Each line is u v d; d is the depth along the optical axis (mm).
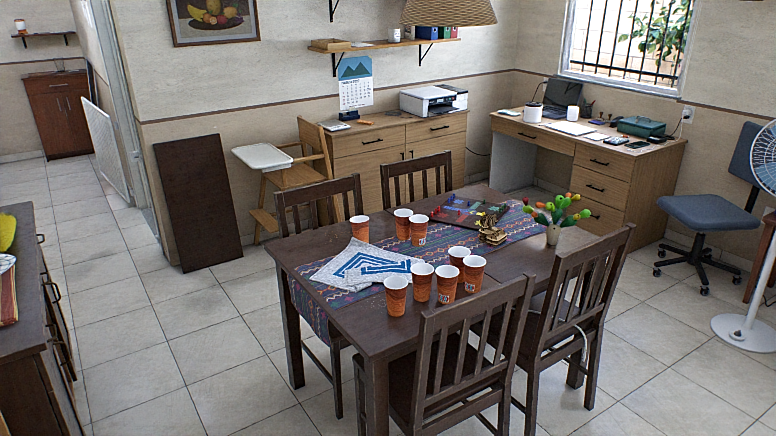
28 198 4557
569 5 4025
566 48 4141
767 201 3173
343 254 2075
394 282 1730
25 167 5284
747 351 2668
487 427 2027
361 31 3664
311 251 2114
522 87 4578
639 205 3437
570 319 1988
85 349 2726
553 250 2105
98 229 3997
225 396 2417
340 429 2237
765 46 2989
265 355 2672
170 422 2280
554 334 1958
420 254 2081
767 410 2315
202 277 3357
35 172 5149
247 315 2983
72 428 1760
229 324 2908
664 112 3573
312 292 1845
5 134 5341
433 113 3816
